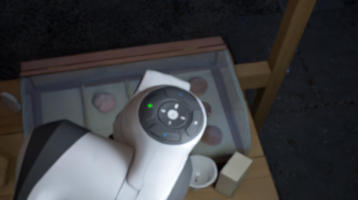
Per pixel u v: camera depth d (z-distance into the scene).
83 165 0.509
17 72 2.285
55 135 0.512
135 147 0.531
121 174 0.516
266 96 1.498
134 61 1.108
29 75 1.077
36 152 0.501
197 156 1.018
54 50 2.357
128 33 2.424
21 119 1.200
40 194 0.498
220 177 1.036
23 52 2.347
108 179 0.511
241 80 1.375
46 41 2.384
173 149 0.503
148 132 0.497
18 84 1.252
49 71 1.084
